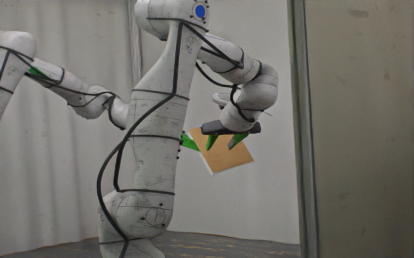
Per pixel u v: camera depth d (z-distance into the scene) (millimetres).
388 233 1129
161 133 1299
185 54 1326
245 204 2426
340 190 1039
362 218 1070
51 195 2438
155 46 2627
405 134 1158
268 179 2375
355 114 1059
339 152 1038
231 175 2459
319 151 1012
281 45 2303
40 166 2418
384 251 1104
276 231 2364
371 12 1090
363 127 1069
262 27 2347
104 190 2584
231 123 1712
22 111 2365
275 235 2369
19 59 1755
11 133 2340
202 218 2562
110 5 2619
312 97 1003
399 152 1153
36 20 2406
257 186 2404
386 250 1112
